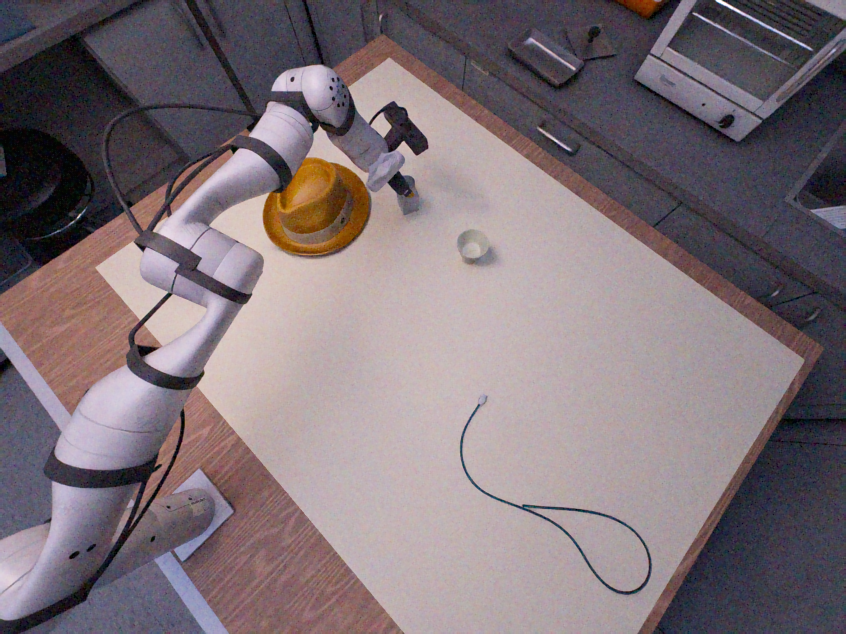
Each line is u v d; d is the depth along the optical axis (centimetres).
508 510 67.4
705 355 77.5
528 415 72.9
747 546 96.2
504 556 65.1
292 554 64.9
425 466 69.6
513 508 67.5
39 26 93.6
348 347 76.7
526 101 97.0
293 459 69.6
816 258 76.4
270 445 70.3
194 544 64.3
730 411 73.9
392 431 71.5
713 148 85.2
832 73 93.4
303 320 78.4
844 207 92.4
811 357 78.1
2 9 94.9
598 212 88.5
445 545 65.4
